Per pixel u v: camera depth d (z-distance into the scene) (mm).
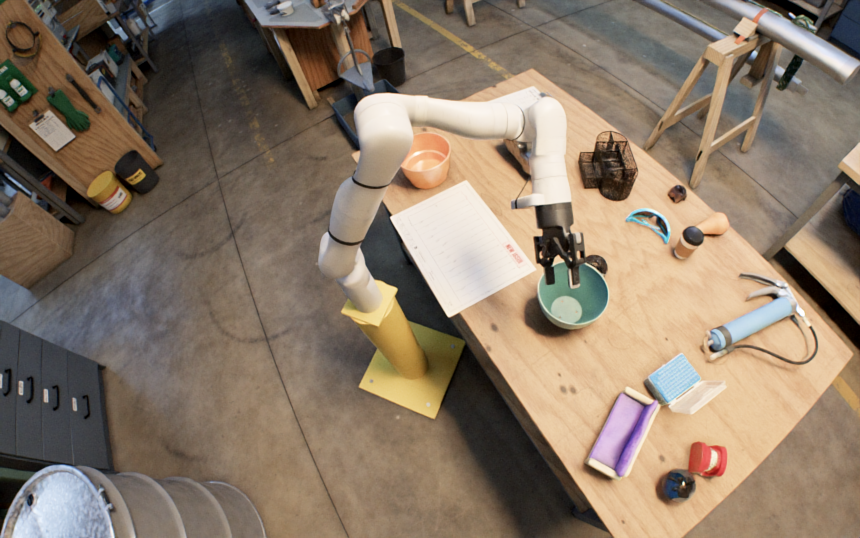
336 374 1904
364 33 2814
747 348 913
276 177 2677
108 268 2551
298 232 2389
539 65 2881
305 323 2069
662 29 2982
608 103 2565
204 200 2702
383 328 1250
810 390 823
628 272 1079
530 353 1013
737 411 844
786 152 2149
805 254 1598
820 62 1256
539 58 2930
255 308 2165
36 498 931
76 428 1636
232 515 1435
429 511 1539
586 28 3093
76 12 3093
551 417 926
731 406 853
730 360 908
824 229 1640
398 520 1537
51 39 1885
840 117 2238
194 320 2192
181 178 2894
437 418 1731
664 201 1177
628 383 932
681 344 954
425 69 3054
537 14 3305
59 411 1583
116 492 973
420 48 3239
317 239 2337
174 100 3610
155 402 1962
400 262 2166
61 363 1752
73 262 2671
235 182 2734
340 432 1760
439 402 1754
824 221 1661
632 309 1024
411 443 1693
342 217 775
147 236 2633
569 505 1466
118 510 929
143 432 1881
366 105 608
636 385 926
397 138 597
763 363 885
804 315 877
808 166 2070
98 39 4130
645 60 2773
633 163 1165
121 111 2920
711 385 834
